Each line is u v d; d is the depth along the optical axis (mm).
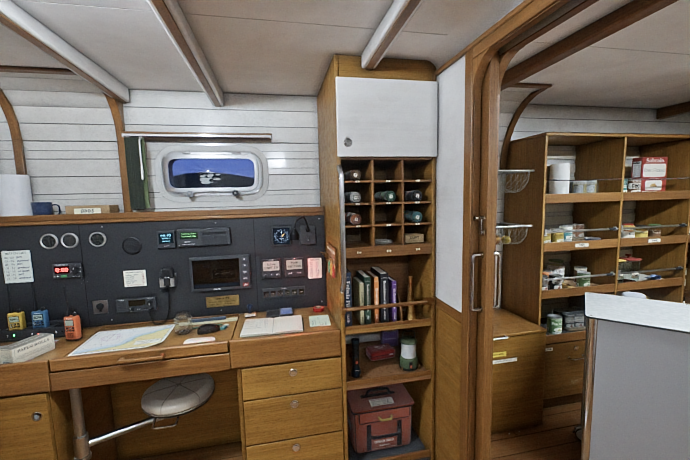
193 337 1593
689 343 1366
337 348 1574
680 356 1386
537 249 2087
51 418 1364
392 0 1053
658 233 2307
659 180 2341
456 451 1522
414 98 1507
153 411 1538
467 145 1306
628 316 1528
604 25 1177
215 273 1839
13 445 1333
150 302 1764
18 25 1043
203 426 1960
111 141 1837
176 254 1805
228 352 1480
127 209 1867
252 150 1985
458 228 1417
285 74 1664
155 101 1859
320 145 1967
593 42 1270
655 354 1431
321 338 1552
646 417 1470
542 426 2079
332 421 1607
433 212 1603
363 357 1901
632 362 1478
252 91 1916
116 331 1684
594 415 1580
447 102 1458
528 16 970
